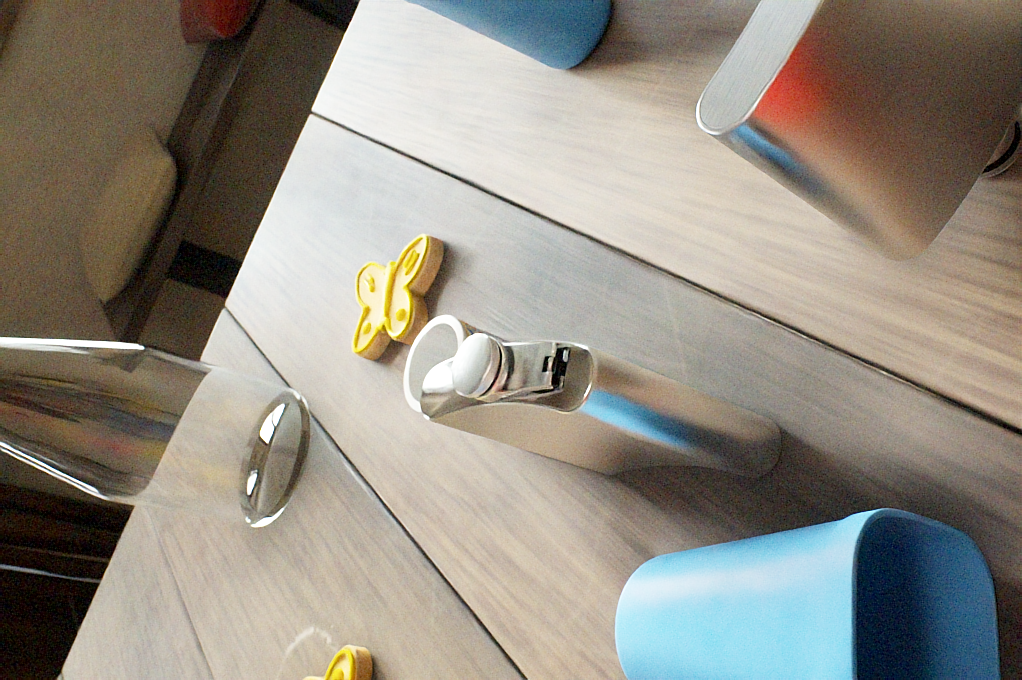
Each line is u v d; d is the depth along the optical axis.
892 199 0.294
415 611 0.488
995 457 0.289
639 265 0.439
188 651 0.680
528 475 0.453
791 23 0.258
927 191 0.298
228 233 2.597
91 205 2.241
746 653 0.266
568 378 0.304
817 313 0.355
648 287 0.429
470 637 0.449
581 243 0.475
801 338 0.358
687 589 0.294
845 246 0.354
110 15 2.296
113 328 2.268
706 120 0.270
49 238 2.389
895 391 0.321
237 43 2.196
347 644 0.527
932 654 0.284
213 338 0.831
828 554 0.252
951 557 0.281
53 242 2.396
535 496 0.444
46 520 2.362
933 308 0.320
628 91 0.484
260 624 0.610
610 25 0.514
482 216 0.554
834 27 0.257
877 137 0.280
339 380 0.628
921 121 0.285
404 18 0.725
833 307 0.350
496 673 0.428
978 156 0.301
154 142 2.237
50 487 2.587
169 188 2.150
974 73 0.288
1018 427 0.288
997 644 0.271
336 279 0.678
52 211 2.373
